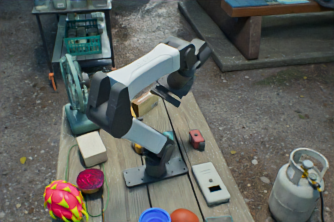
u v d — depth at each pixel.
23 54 3.324
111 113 0.639
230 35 3.410
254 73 3.057
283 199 1.603
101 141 1.011
